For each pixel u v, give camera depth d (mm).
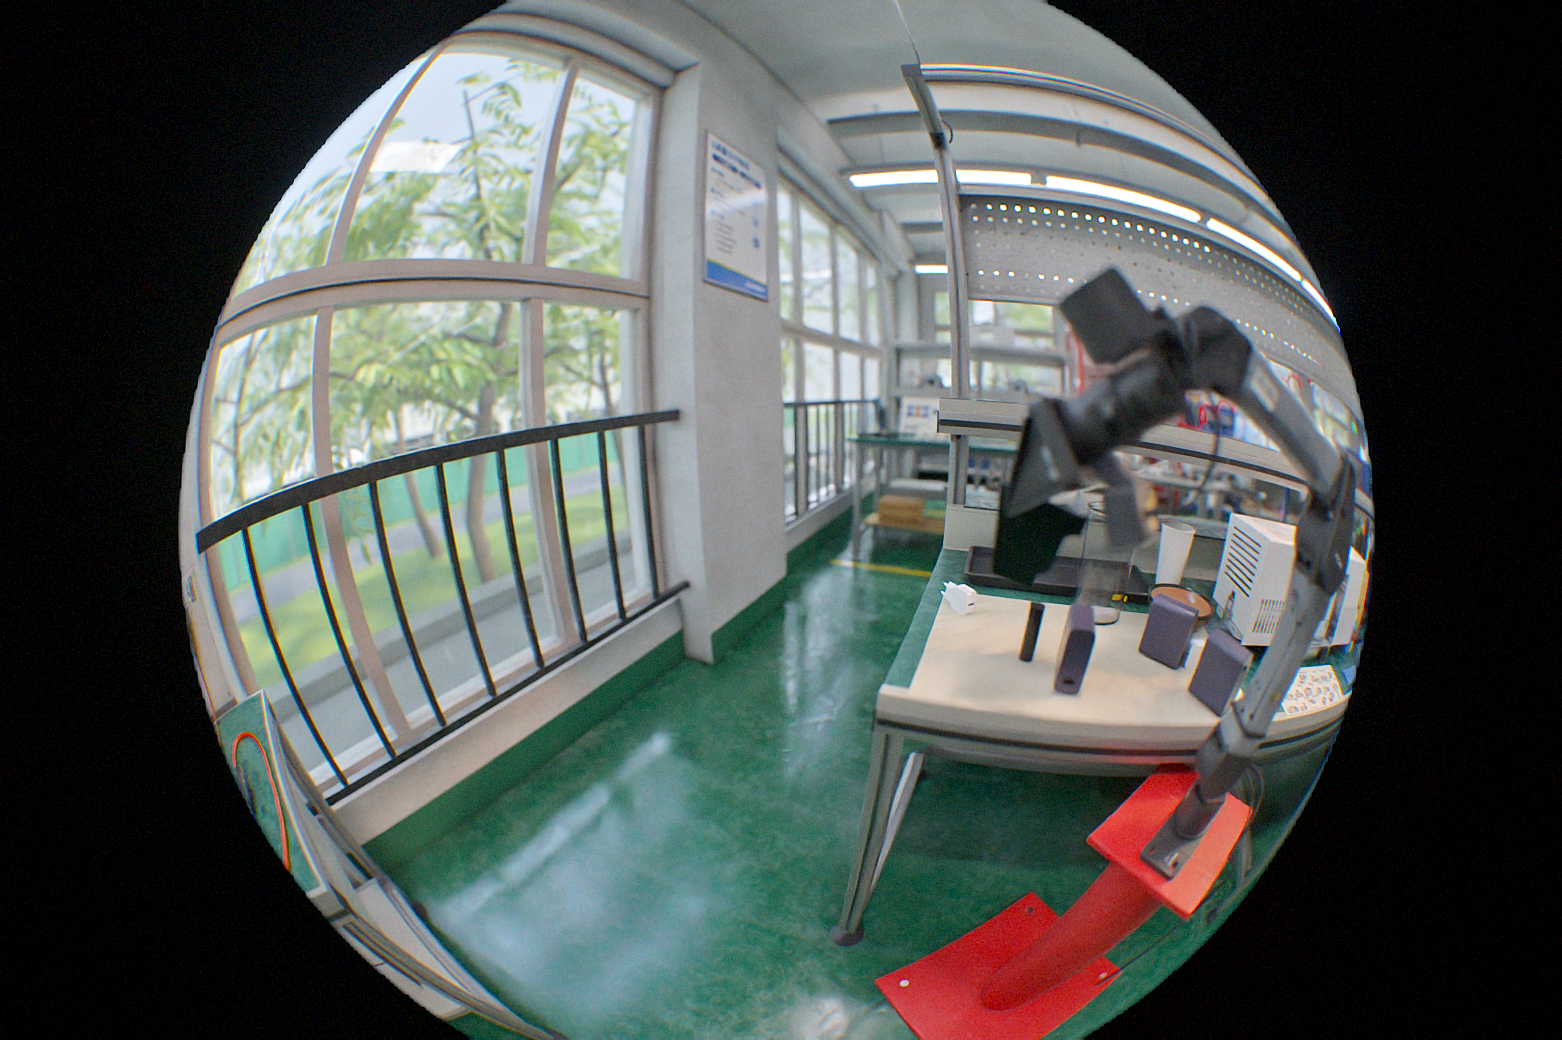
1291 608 207
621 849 1028
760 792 1288
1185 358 226
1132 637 581
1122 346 246
